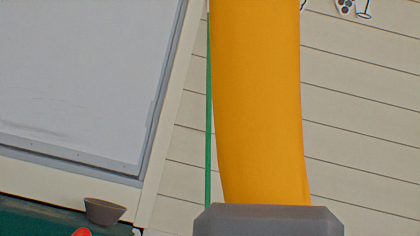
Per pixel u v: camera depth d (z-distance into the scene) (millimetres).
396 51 4160
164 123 4066
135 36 4081
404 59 4162
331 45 4131
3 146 4073
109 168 4091
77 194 4052
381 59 4152
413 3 4162
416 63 4167
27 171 4030
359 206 4172
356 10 4107
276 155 91
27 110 4057
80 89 4072
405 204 4191
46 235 3769
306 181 95
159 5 4084
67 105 4070
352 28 4142
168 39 4094
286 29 88
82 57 4066
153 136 4091
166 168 4101
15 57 4043
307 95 4137
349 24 4141
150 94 4098
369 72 4157
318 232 87
